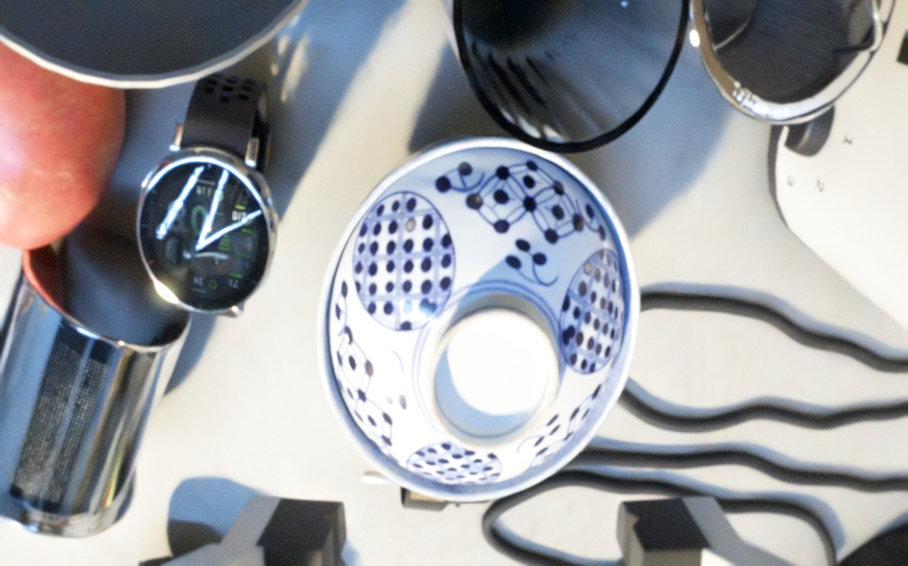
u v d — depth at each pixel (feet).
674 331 1.101
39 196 0.692
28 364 0.770
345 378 0.818
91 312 0.783
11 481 0.804
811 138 0.834
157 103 0.895
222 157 0.716
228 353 1.033
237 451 1.095
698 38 0.695
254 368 1.046
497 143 0.746
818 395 1.181
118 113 0.773
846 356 1.158
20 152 0.667
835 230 0.842
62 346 0.760
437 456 0.832
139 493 1.105
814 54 0.782
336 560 0.335
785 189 0.947
